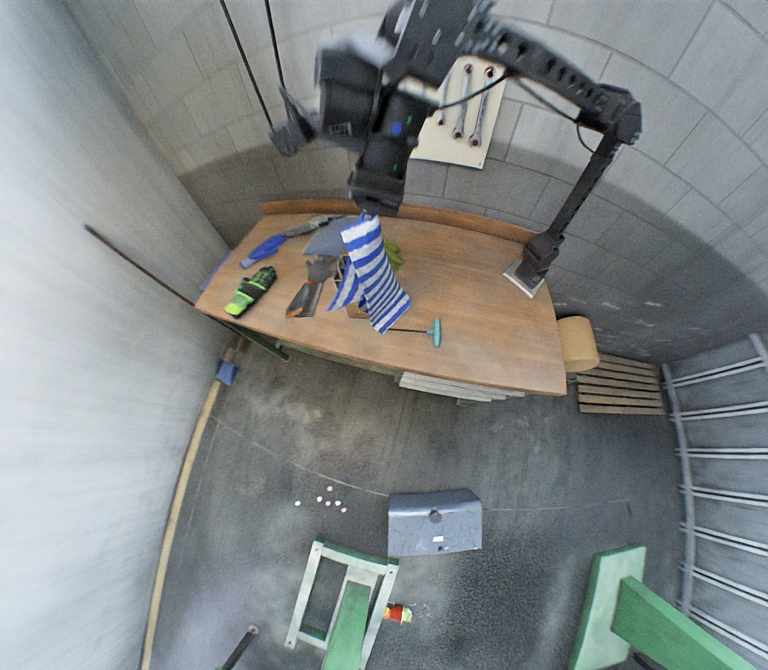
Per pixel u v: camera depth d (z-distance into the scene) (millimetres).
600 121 121
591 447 873
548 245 416
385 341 523
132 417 653
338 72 82
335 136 135
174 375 985
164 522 678
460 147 473
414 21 52
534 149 392
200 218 986
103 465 420
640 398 941
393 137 141
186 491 853
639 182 281
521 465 930
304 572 652
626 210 374
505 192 564
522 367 456
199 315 1174
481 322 533
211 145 559
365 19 201
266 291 638
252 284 613
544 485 827
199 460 996
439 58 75
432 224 772
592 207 444
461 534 628
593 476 763
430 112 130
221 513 811
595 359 718
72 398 341
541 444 974
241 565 627
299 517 856
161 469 785
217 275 715
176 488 850
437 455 1043
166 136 478
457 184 607
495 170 508
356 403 1245
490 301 567
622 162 274
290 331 553
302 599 515
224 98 382
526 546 636
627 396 967
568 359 819
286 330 555
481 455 1009
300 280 650
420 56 74
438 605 511
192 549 620
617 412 918
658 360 962
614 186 343
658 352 878
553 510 722
